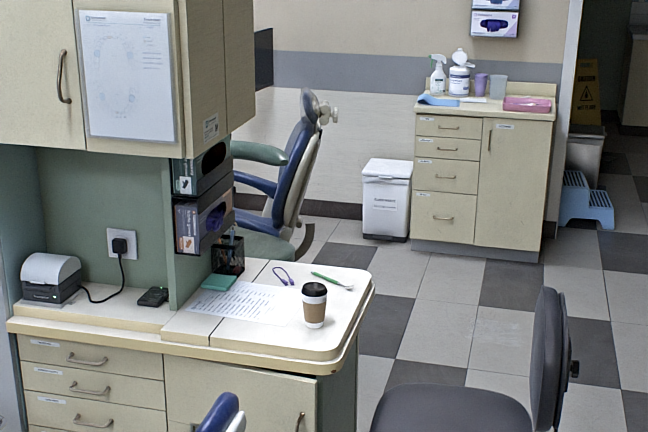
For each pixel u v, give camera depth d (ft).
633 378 11.254
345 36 15.706
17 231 7.161
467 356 11.765
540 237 14.491
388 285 13.965
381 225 15.722
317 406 6.782
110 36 5.952
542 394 6.284
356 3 15.450
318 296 6.677
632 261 15.001
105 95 6.118
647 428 10.175
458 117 14.146
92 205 7.353
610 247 15.616
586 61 23.431
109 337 6.895
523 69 15.092
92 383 7.202
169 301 7.088
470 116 14.154
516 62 15.081
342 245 15.610
